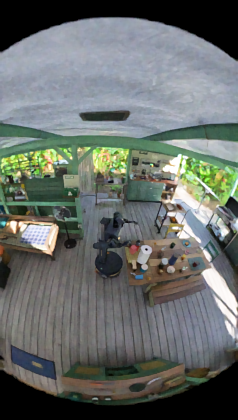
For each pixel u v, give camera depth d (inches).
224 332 29.33
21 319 43.55
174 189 173.88
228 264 88.33
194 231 133.92
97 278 84.66
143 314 62.08
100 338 46.74
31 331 38.90
